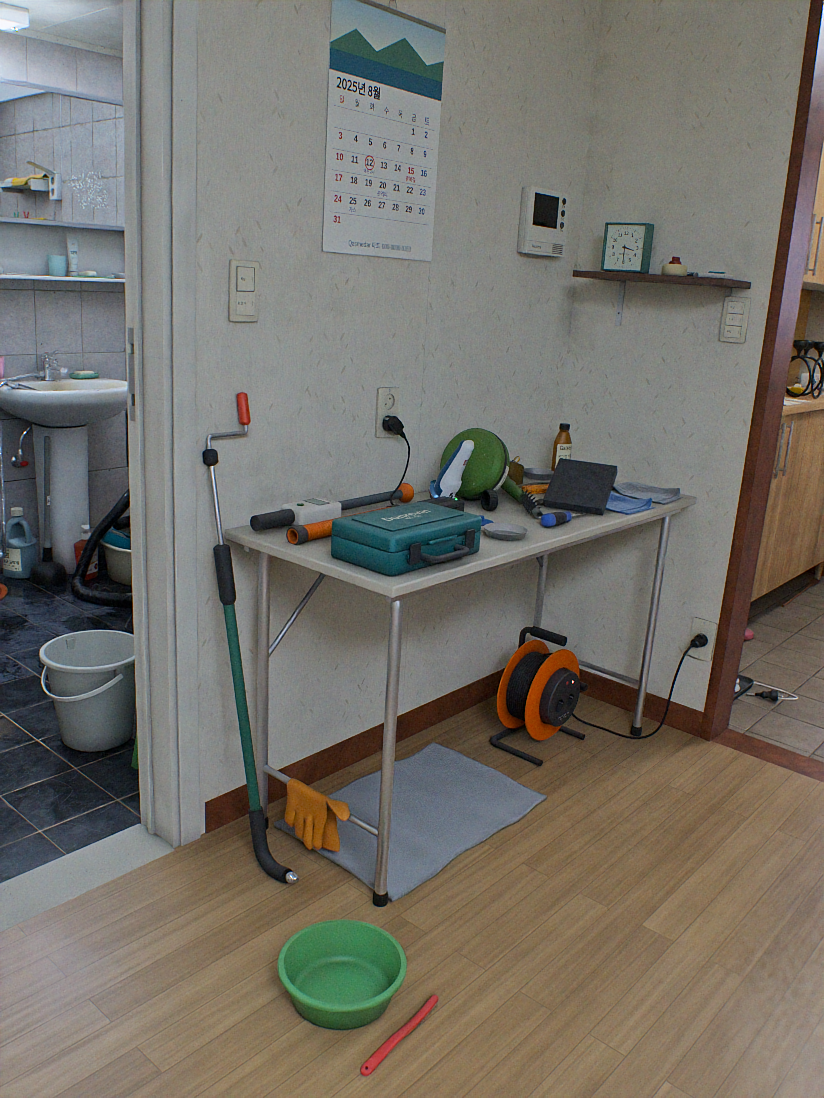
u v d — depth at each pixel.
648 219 2.517
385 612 2.390
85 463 3.708
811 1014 1.631
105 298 3.842
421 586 1.657
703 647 2.627
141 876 1.910
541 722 2.507
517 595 2.862
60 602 3.444
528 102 2.348
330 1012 1.514
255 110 1.735
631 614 2.777
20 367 3.633
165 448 1.760
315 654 2.224
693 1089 1.458
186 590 1.868
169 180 1.630
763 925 1.872
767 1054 1.536
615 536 2.766
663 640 2.719
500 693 2.505
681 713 2.715
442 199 2.189
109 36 3.387
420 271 2.190
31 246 3.545
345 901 1.878
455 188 2.215
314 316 1.972
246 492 1.944
